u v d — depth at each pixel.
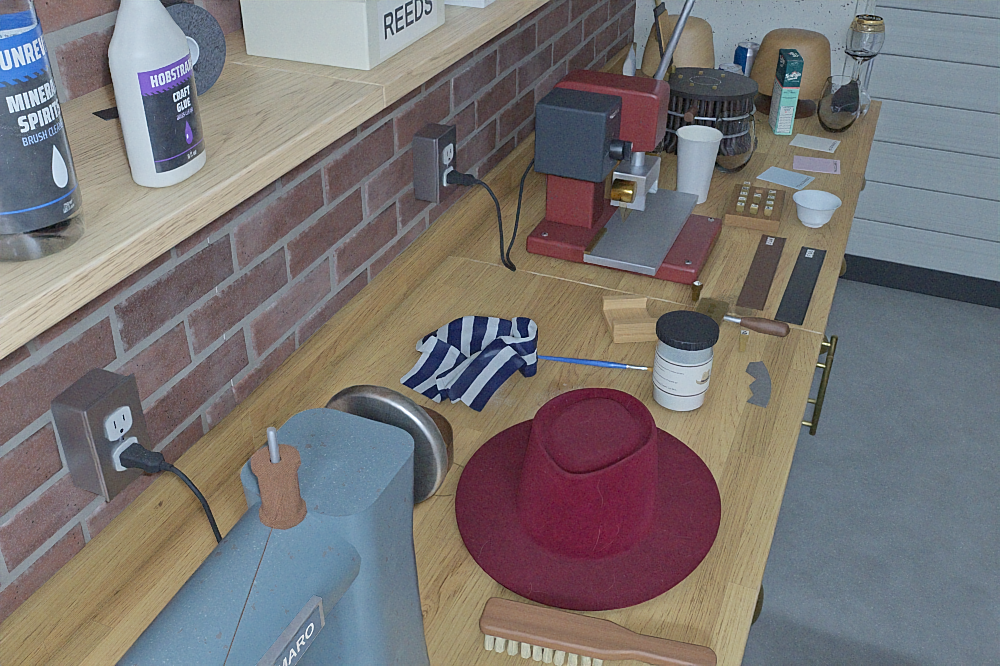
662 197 1.842
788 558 2.359
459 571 1.102
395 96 0.953
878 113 2.392
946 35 3.014
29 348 0.904
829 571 2.324
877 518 2.480
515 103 1.936
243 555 0.623
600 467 1.091
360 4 0.929
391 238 1.549
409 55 1.007
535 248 1.737
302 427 0.732
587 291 1.639
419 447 0.757
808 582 2.294
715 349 1.493
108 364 1.007
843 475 2.619
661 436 1.306
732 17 2.537
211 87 0.915
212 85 0.899
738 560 1.120
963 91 3.074
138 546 1.088
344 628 0.718
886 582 2.296
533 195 1.964
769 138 2.243
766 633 2.165
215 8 1.041
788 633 2.166
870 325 3.267
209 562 0.627
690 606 1.062
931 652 2.126
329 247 1.376
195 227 0.710
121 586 1.076
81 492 1.009
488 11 1.159
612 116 1.568
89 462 0.965
